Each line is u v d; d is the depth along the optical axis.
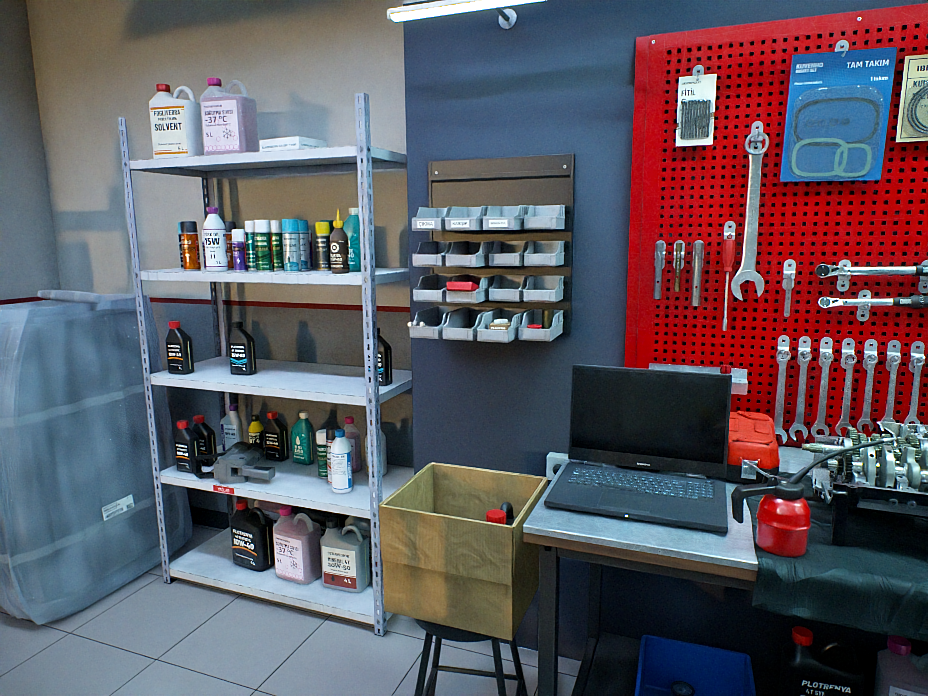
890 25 1.641
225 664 2.307
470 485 1.888
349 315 2.864
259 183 2.920
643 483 1.571
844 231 1.754
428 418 2.366
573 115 1.997
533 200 2.076
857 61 1.654
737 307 1.885
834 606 1.187
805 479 1.641
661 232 1.928
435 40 2.118
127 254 3.286
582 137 1.999
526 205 2.087
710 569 1.270
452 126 2.146
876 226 1.725
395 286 2.755
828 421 1.848
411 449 2.863
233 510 3.246
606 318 2.066
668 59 1.842
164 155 2.530
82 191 3.327
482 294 2.037
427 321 2.168
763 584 1.225
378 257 2.762
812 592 1.195
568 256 2.062
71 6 3.148
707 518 1.379
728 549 1.287
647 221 1.937
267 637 2.459
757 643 2.064
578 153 2.011
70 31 3.177
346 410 2.955
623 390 1.662
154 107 2.503
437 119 2.161
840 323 1.826
